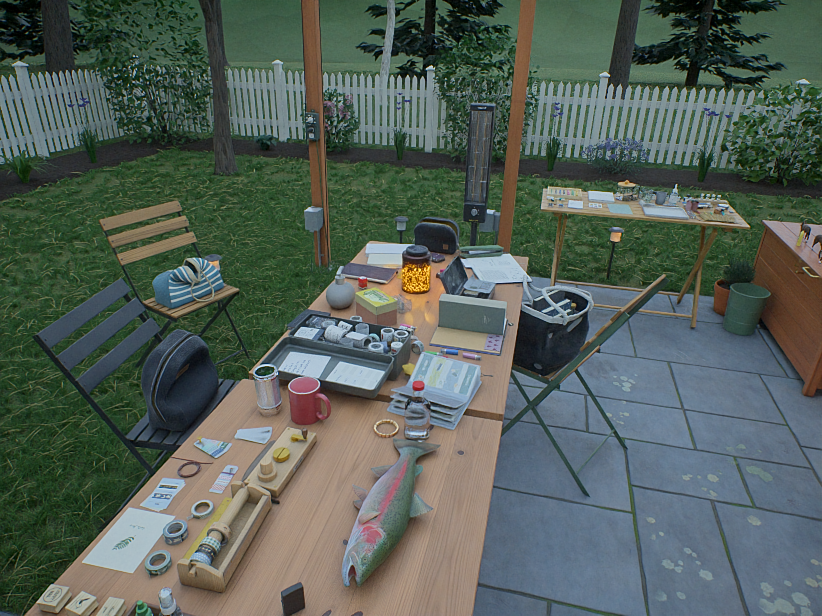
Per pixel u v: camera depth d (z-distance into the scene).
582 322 2.298
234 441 1.390
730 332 3.517
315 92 3.744
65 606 0.990
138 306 2.057
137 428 1.876
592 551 2.015
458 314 1.882
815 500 2.258
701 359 3.219
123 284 2.033
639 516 2.165
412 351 1.794
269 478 1.229
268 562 1.080
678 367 3.136
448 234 2.493
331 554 1.099
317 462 1.330
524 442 2.540
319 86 3.747
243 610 0.990
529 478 2.337
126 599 1.005
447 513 1.198
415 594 1.025
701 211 3.415
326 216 4.159
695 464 2.433
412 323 1.963
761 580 1.923
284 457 1.286
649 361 3.187
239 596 1.015
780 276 3.376
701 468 2.411
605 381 2.996
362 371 1.582
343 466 1.319
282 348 1.674
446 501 1.228
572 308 2.299
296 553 1.100
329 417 1.483
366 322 1.956
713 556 2.006
